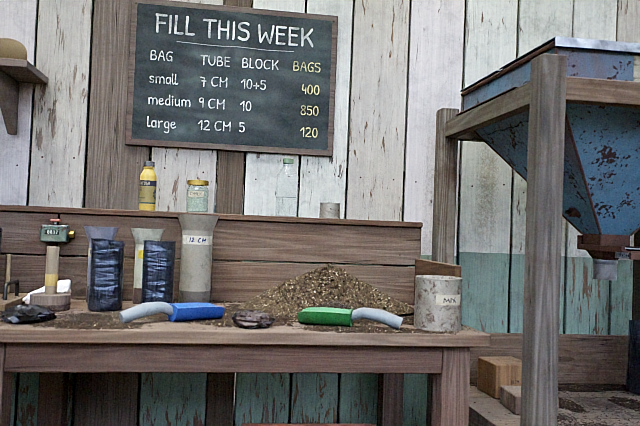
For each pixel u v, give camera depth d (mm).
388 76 2174
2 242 1839
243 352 1426
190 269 1795
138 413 2080
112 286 1604
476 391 1905
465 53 2227
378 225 2002
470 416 1733
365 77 2162
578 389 1972
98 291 1592
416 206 2180
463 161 2209
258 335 1398
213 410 2060
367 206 2153
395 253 2019
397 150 2173
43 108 1999
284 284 1796
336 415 2123
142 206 1911
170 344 1402
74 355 1371
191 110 2053
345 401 2126
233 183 2086
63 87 2010
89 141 2018
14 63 1780
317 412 2111
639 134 1605
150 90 2034
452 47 2212
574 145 1599
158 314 1571
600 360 2071
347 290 1803
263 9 2097
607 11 2306
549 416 1401
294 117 2104
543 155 1413
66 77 2012
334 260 1988
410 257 2026
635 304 2203
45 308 1419
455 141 2074
